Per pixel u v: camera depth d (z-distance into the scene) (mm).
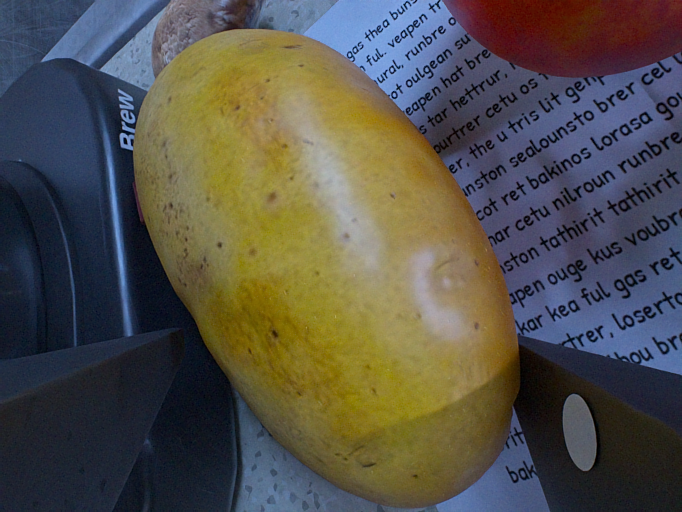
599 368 64
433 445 69
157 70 138
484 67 113
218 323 81
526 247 104
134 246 128
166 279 133
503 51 81
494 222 109
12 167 158
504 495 102
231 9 122
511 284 105
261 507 140
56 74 153
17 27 394
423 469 71
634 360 91
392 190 75
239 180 78
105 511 68
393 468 71
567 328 98
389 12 130
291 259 73
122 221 129
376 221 72
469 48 116
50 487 56
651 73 93
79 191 137
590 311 96
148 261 130
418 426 69
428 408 68
